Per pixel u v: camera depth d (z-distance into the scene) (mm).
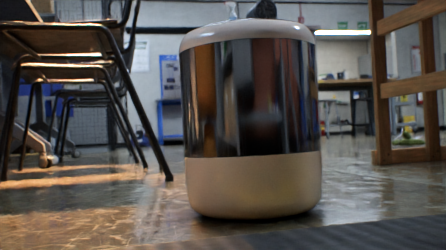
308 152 581
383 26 1324
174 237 504
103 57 1612
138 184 1156
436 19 10804
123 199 867
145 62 9229
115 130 6437
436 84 1127
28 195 1039
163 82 9138
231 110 558
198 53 581
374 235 412
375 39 1356
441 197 684
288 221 560
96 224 614
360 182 934
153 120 9244
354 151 2308
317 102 615
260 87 554
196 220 602
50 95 5170
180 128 9364
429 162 1355
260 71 554
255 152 553
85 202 855
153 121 9243
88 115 5917
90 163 2606
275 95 557
